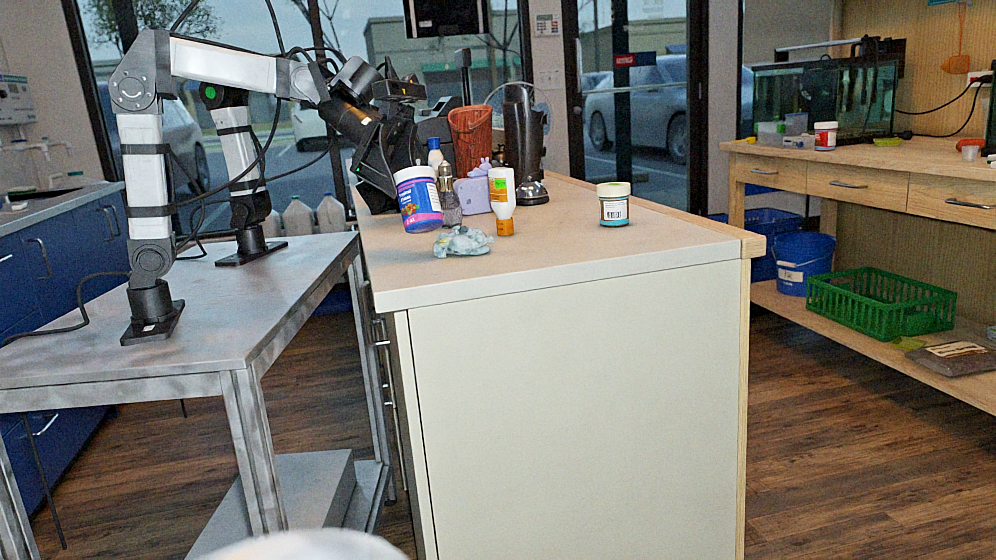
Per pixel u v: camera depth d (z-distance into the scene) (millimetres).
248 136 1483
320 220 3655
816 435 2103
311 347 3255
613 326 1012
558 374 1010
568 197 1546
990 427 2065
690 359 1060
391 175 1055
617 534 1112
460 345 959
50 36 3353
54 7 3326
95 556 1815
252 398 922
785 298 2788
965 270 2421
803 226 4704
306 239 1686
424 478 1001
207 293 1253
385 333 1712
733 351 1076
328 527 1503
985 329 2309
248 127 1469
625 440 1069
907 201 1975
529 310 972
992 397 1854
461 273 969
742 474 1146
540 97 4028
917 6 2461
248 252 1518
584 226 1217
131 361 930
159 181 1028
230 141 1457
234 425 932
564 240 1120
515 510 1052
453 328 950
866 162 2063
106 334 1060
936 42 2406
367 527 1619
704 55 4226
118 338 1035
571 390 1022
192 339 1000
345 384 2791
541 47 3955
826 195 2298
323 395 2703
